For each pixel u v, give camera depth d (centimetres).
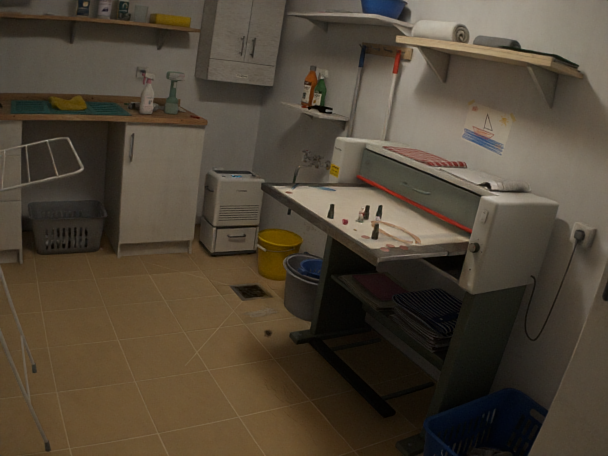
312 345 243.9
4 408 172.3
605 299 106.3
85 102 313.1
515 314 193.2
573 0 169.0
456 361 182.5
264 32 339.3
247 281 317.0
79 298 260.9
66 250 307.0
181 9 329.4
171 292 286.6
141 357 223.6
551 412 122.0
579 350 115.4
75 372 203.3
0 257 277.9
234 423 194.2
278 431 194.1
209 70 329.9
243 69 341.8
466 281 171.5
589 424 112.1
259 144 393.1
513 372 205.2
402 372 247.8
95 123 329.1
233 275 321.7
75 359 211.6
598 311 110.9
